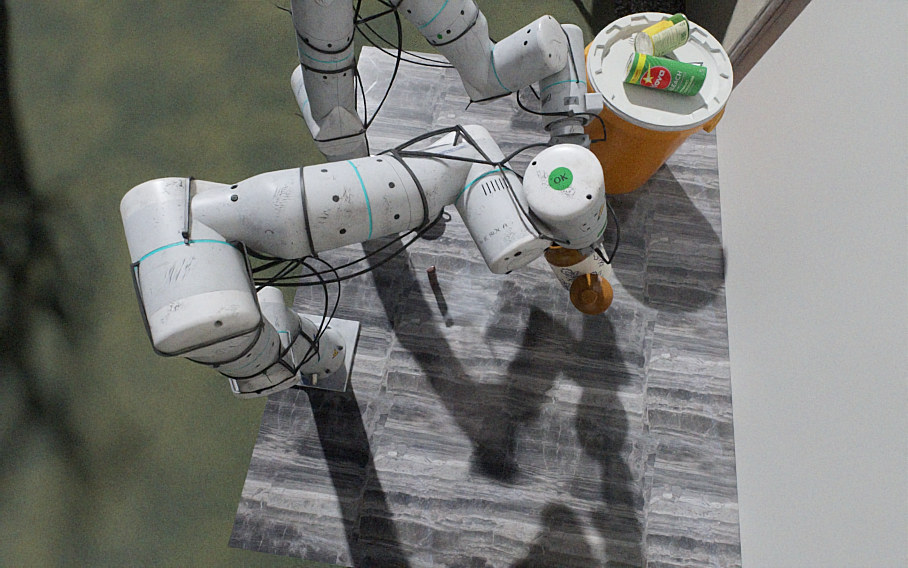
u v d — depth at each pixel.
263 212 0.433
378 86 1.451
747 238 1.160
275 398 1.130
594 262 0.835
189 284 0.390
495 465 1.081
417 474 1.074
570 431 1.107
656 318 1.202
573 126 0.828
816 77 0.986
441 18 0.717
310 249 0.472
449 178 0.537
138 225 0.406
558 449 1.093
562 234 0.566
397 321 1.196
